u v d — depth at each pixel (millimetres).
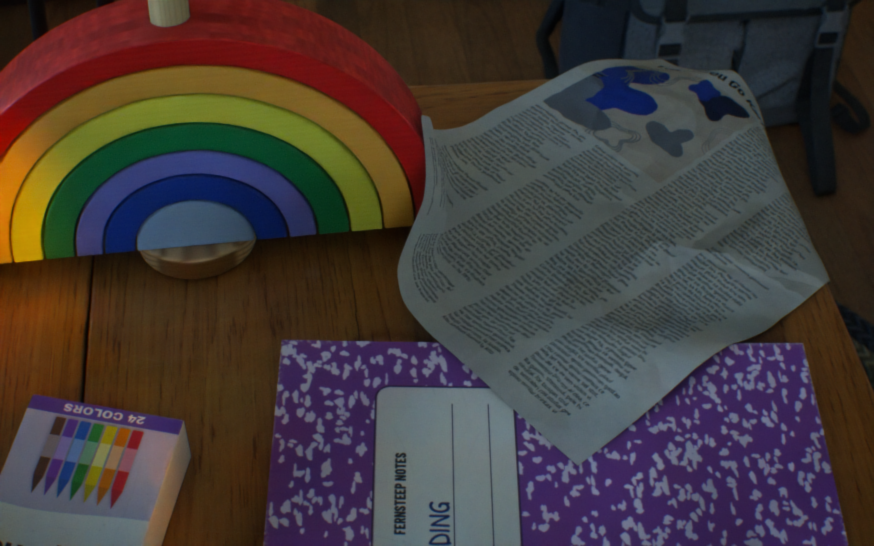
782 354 579
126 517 489
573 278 625
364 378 565
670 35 1703
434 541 506
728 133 709
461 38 2066
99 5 1079
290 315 606
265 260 631
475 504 519
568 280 624
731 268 634
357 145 587
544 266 631
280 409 552
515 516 515
